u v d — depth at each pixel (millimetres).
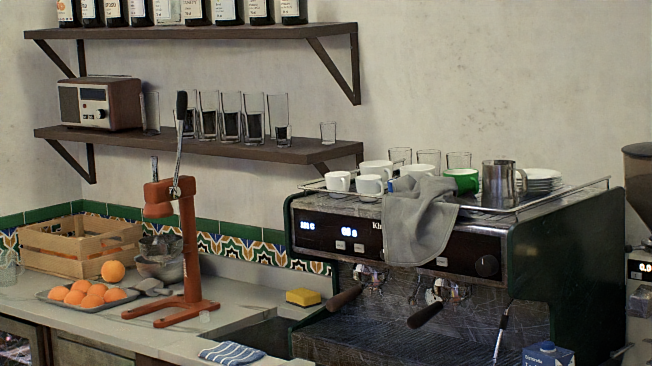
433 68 2969
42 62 3980
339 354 2580
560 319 2397
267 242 3496
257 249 3543
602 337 2546
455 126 2953
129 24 3642
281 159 3071
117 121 3629
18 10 3891
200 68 3594
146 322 3200
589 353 2506
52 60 3899
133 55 3813
